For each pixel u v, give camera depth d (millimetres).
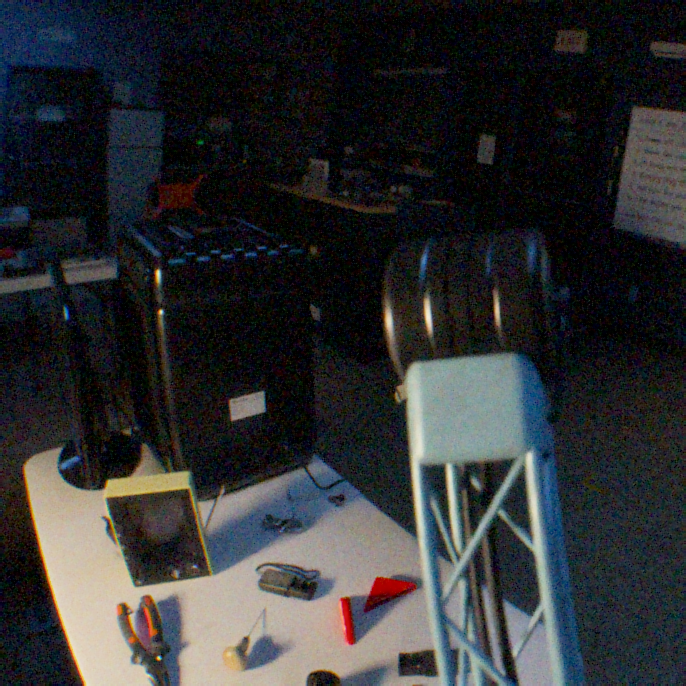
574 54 4296
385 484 1990
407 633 725
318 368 2809
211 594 655
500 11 4579
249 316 848
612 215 3839
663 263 4229
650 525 2118
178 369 739
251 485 936
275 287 885
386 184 5630
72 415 666
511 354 333
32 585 897
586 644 1463
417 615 766
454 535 375
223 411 834
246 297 837
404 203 2883
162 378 727
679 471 2581
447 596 299
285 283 902
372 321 3000
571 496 2212
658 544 2006
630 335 4462
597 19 4147
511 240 349
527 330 333
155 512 609
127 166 3605
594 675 1355
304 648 634
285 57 5213
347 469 2013
